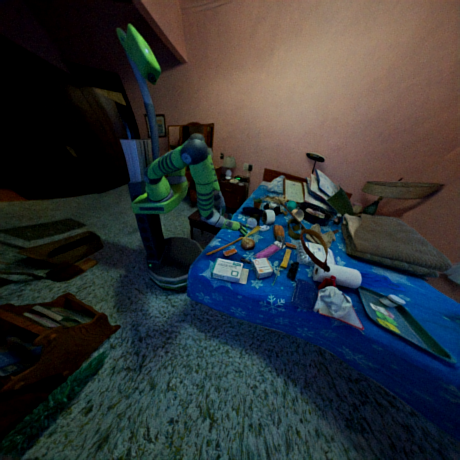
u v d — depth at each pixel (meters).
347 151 1.715
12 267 1.459
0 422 0.711
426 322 0.681
